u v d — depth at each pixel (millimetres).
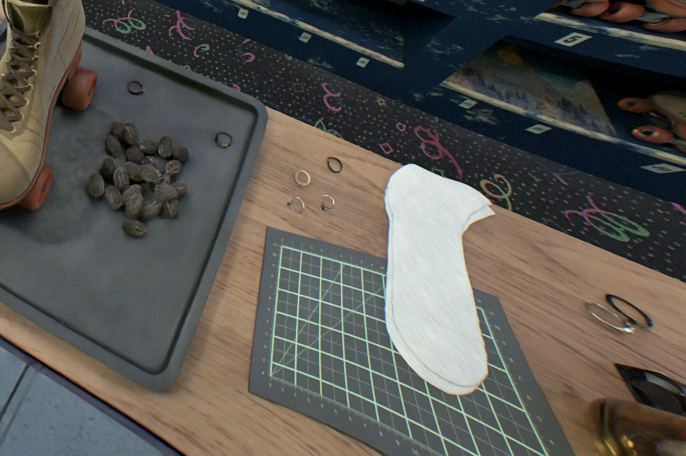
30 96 441
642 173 1346
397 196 504
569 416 389
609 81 1468
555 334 424
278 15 1640
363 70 1598
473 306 426
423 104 1552
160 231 487
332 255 463
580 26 1113
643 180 1362
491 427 375
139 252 472
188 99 602
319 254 464
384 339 409
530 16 1145
